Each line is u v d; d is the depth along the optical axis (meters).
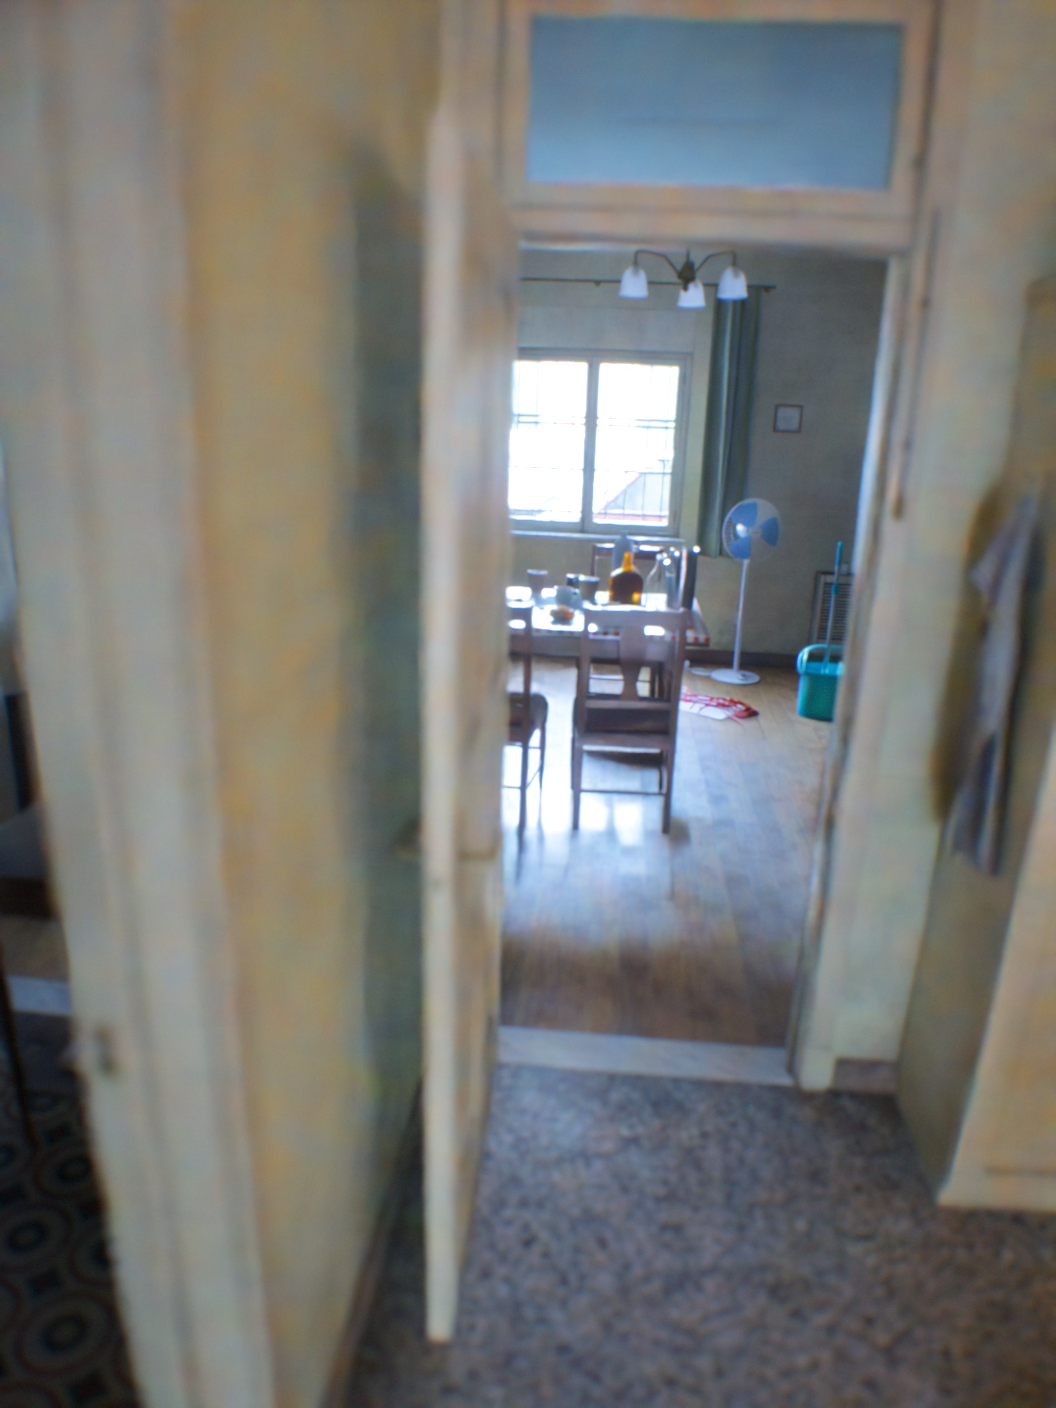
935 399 1.955
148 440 0.825
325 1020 1.458
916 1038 2.297
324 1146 1.487
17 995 2.725
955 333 1.912
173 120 0.755
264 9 0.959
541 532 6.577
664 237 1.917
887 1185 2.153
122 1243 1.124
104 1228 1.956
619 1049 2.615
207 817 0.941
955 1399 1.646
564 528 6.573
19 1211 1.981
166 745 0.912
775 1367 1.712
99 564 0.864
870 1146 2.274
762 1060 2.584
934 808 2.224
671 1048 2.625
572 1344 1.752
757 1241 1.996
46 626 0.887
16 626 3.842
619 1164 2.204
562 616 4.347
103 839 0.937
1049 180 1.808
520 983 2.905
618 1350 1.742
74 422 0.819
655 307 6.039
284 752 1.201
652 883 3.554
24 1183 2.057
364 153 1.368
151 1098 1.044
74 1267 1.856
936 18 1.742
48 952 2.949
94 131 0.751
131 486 0.839
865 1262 1.945
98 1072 1.043
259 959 1.150
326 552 1.326
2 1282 1.808
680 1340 1.765
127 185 0.762
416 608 1.970
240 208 0.947
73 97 0.744
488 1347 1.740
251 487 1.036
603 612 3.698
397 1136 2.089
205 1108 1.044
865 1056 2.444
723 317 5.947
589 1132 2.303
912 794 2.218
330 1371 1.579
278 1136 1.254
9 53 0.738
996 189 1.823
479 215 1.326
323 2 1.137
